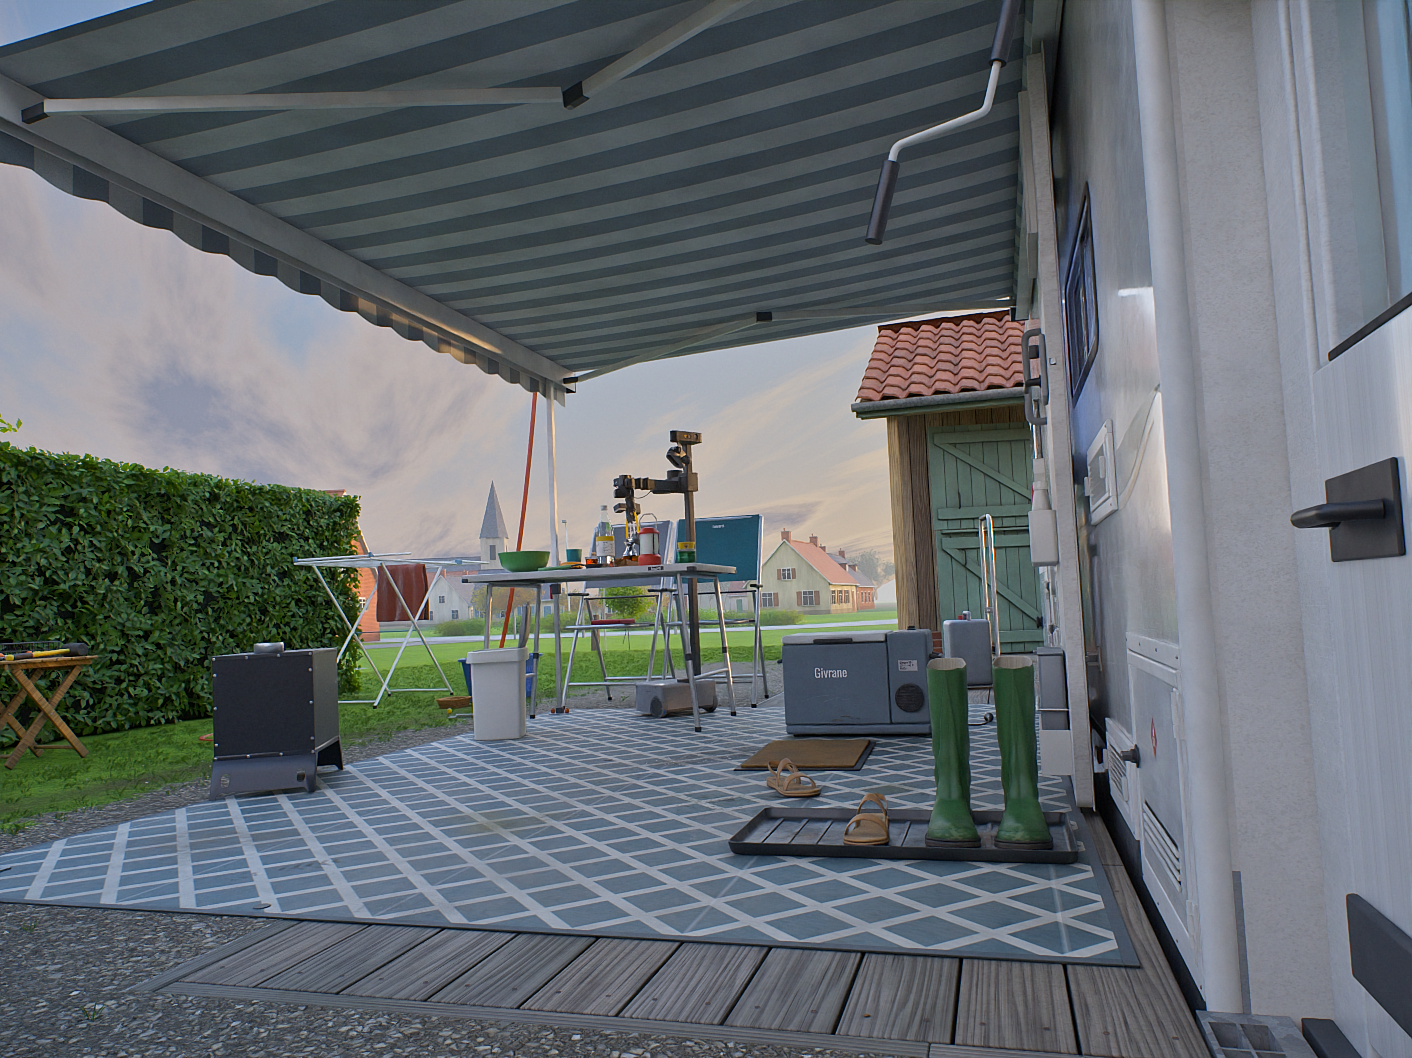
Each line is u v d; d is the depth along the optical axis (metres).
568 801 2.756
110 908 1.887
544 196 3.211
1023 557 8.602
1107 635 2.225
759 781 2.941
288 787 3.057
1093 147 1.922
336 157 2.860
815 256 3.969
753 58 2.540
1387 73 1.038
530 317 4.459
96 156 2.606
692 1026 1.250
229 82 2.451
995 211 3.767
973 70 2.735
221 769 3.052
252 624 6.162
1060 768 2.446
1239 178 1.275
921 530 9.021
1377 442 0.940
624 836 2.299
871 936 1.543
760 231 3.661
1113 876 1.825
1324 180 1.081
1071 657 2.318
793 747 3.494
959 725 2.166
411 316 4.095
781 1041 1.197
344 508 7.068
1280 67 1.168
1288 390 1.216
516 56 2.437
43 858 2.328
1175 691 1.331
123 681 5.319
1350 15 1.083
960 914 1.632
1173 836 1.434
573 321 4.562
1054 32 2.395
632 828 2.380
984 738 3.626
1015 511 8.629
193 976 1.508
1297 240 1.146
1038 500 2.508
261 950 1.616
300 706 3.117
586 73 2.528
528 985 1.413
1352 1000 1.120
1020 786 2.094
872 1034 1.206
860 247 3.936
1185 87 1.299
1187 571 1.263
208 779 3.460
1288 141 1.156
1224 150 1.282
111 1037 1.291
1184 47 1.302
